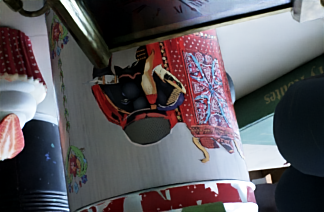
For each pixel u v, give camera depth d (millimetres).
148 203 263
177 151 272
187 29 268
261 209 3675
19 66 354
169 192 264
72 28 233
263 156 850
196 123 280
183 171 269
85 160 283
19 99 353
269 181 5445
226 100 303
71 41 303
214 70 303
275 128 78
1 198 479
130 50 288
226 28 423
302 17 261
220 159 280
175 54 290
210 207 206
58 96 311
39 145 507
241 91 560
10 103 349
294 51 487
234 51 466
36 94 372
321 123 71
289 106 76
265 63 502
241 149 301
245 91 562
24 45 370
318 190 86
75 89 296
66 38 306
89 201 278
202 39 305
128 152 272
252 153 819
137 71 284
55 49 316
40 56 413
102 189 273
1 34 359
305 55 500
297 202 88
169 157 270
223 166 280
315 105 72
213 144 280
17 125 359
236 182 282
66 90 302
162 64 286
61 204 505
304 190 87
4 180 484
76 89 295
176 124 276
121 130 276
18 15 354
